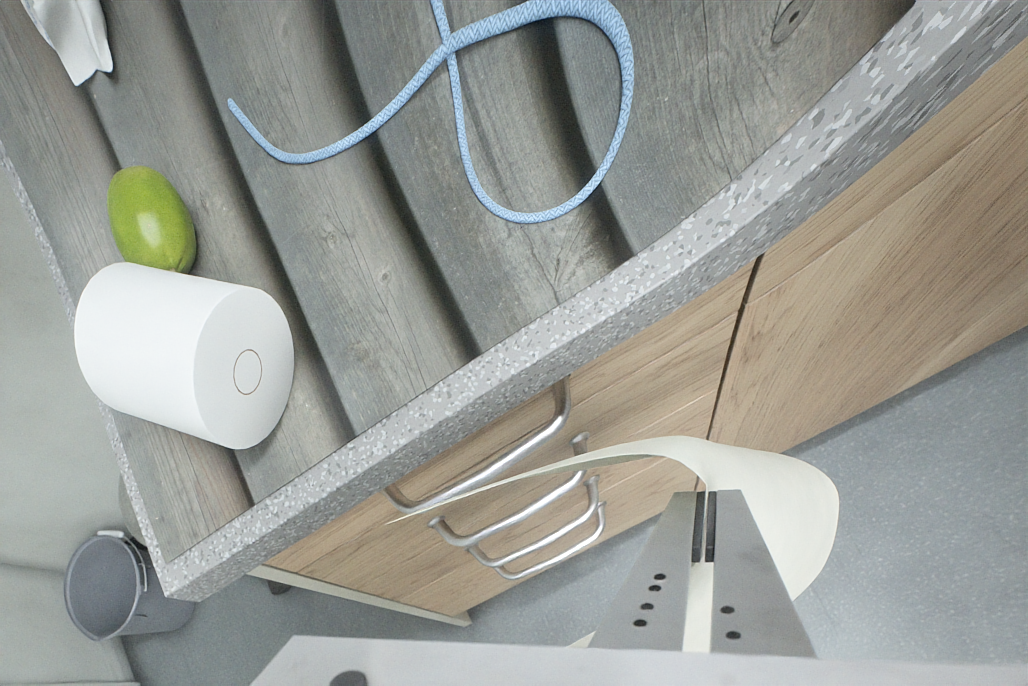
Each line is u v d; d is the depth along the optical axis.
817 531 0.275
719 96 0.326
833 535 0.310
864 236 0.471
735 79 0.324
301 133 0.420
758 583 0.123
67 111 0.498
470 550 0.785
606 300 0.346
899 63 0.307
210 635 1.583
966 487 0.997
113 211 0.415
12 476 1.194
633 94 0.340
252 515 0.443
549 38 0.357
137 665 1.681
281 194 0.427
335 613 1.440
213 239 0.451
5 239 0.796
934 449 1.009
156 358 0.357
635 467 0.752
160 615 1.491
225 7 0.439
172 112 0.461
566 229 0.352
